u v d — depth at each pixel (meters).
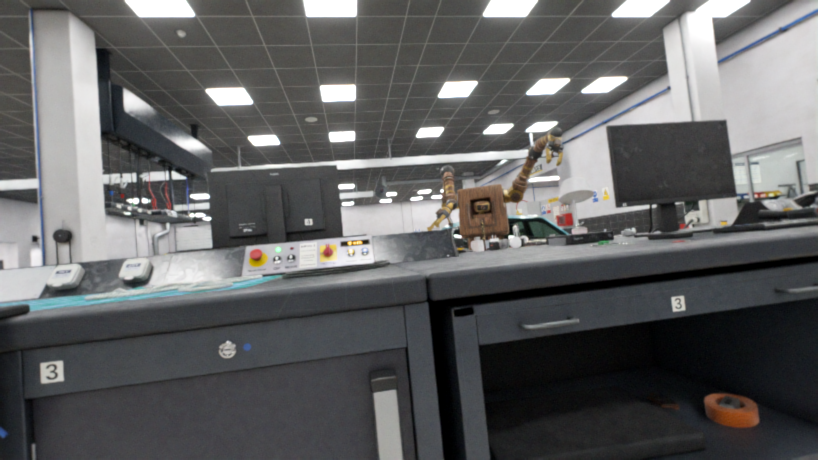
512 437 0.874
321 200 1.577
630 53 5.970
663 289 0.728
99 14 3.926
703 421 0.936
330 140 8.980
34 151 7.799
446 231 1.373
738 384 1.046
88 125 3.945
